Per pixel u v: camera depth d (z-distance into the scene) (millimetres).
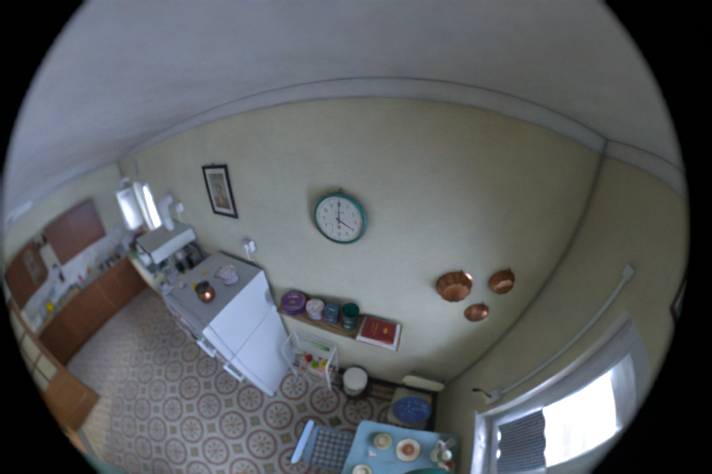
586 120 241
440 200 709
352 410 1517
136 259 2170
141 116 453
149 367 1426
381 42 272
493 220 657
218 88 479
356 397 1604
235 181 1045
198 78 339
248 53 281
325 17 187
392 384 1739
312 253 1097
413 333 1158
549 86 213
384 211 820
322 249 1054
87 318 1237
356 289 1119
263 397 1567
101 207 1854
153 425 787
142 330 1876
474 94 454
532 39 109
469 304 891
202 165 1093
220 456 833
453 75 388
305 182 885
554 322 515
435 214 743
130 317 1986
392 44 275
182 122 914
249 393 1577
